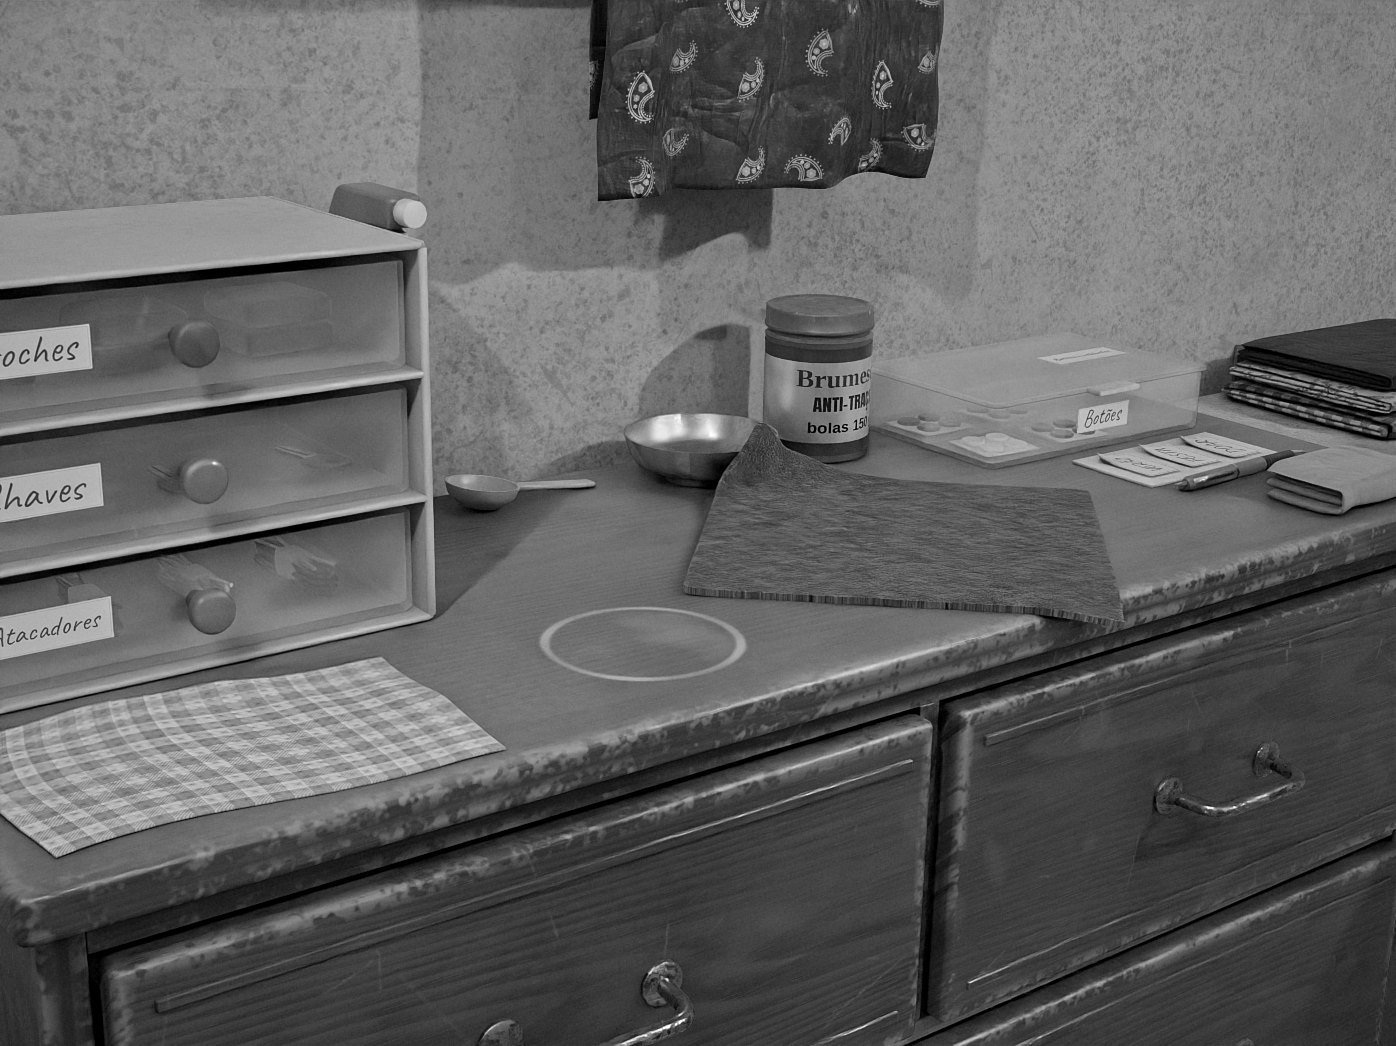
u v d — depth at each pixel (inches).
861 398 50.64
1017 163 57.51
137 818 30.37
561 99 47.57
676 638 38.44
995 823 41.27
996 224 57.64
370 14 43.99
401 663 36.91
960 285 57.41
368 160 44.90
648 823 35.30
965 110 55.71
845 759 37.98
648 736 34.44
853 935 39.47
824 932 38.92
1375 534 46.69
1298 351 62.87
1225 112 62.53
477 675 36.41
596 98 45.17
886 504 46.72
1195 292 63.97
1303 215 66.35
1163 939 47.06
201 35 41.78
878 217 54.77
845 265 54.50
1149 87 60.08
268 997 31.32
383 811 31.44
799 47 47.21
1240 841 47.07
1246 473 50.15
